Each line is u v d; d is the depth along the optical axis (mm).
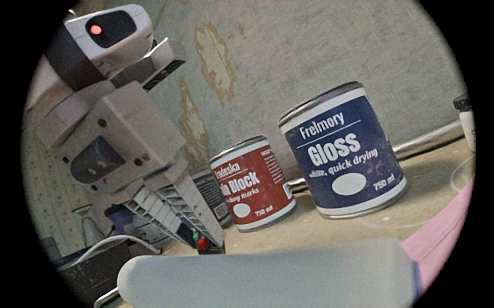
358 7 314
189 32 550
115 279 214
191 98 596
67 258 360
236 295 73
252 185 272
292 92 417
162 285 111
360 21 318
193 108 599
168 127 144
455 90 257
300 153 211
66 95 114
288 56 406
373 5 300
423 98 290
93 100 123
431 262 82
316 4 352
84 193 1514
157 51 207
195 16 526
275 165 297
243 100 491
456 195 126
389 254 52
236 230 314
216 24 492
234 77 493
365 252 57
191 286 94
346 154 179
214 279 87
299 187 375
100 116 117
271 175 282
